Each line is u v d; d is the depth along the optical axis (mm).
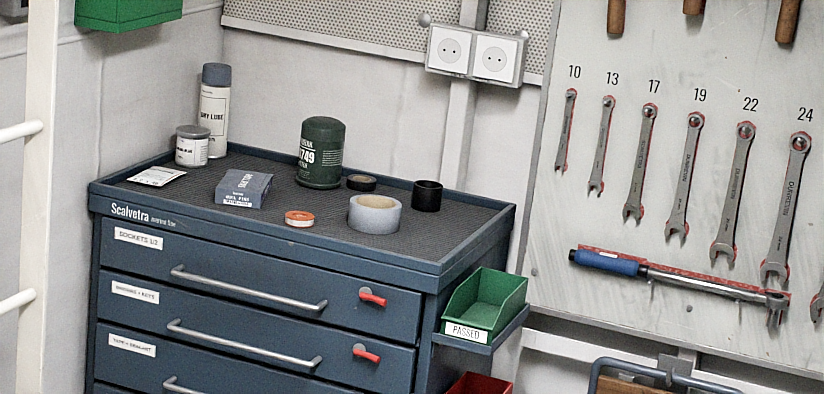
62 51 2623
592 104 2830
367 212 2721
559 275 2941
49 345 2792
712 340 2857
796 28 2655
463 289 2698
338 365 2683
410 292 2593
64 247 2768
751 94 2714
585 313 2940
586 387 3092
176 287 3016
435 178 3103
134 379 2860
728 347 2848
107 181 2825
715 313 2841
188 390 2771
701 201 2797
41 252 2363
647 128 2787
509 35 2875
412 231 2774
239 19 3145
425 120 3079
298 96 3174
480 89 3017
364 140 3142
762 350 2825
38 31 2262
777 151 2722
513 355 3136
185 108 3105
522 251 2954
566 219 2906
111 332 2853
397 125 3105
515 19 2922
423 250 2677
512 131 3014
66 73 2650
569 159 2874
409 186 3035
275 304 2701
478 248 2765
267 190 2868
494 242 2866
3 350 2647
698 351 2919
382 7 3020
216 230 2706
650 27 2752
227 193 2794
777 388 2940
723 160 2763
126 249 2793
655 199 2830
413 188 2910
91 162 2795
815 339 2781
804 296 2769
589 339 3063
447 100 3050
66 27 2619
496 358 3153
